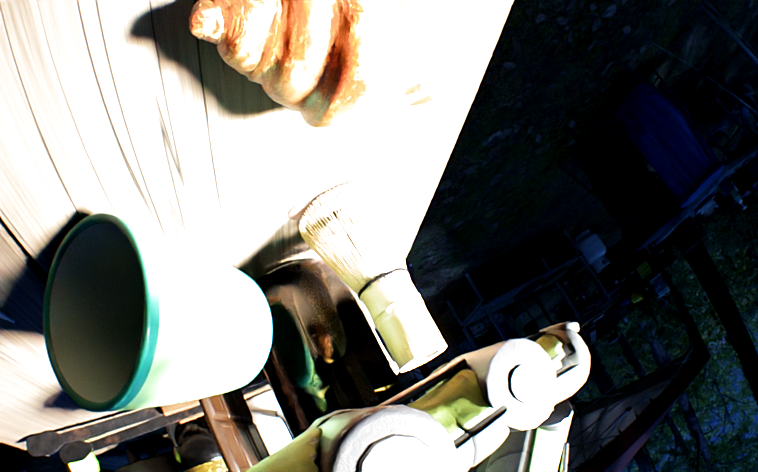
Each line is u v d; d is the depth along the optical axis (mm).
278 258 308
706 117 3442
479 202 2456
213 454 473
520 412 75
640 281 6324
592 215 4094
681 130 1764
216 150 195
